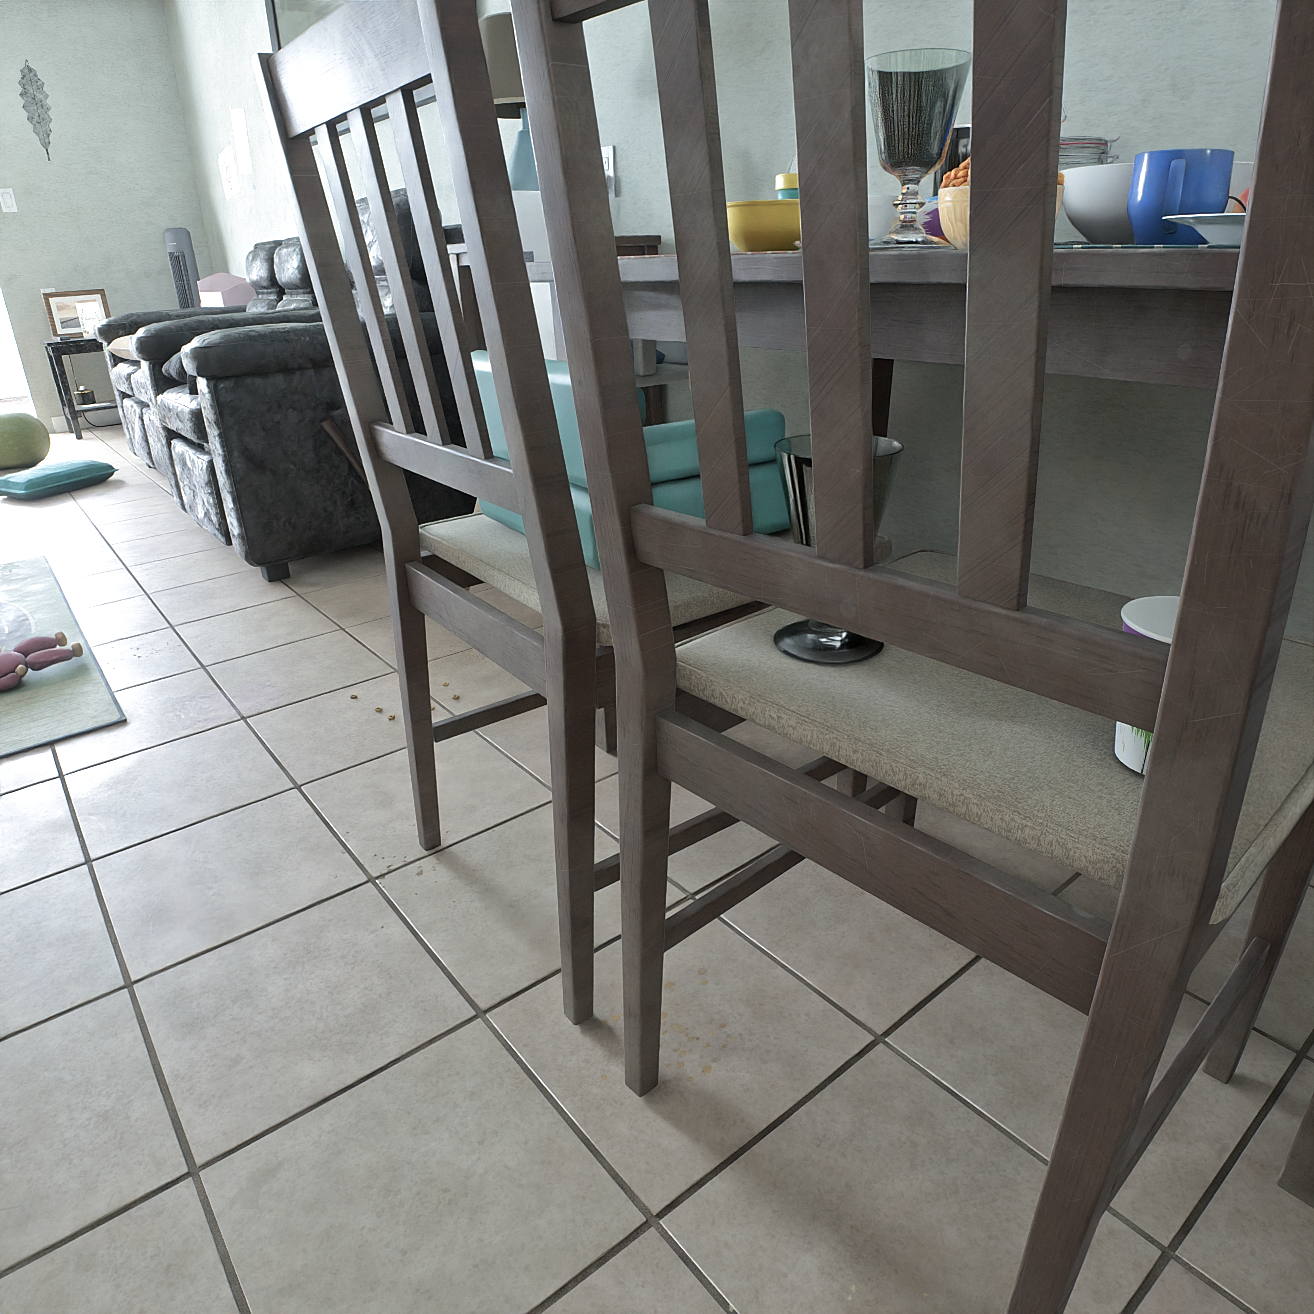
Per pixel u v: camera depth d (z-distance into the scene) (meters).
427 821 1.214
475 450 0.787
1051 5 0.301
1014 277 0.354
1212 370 0.619
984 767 0.544
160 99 4.643
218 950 1.062
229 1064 0.906
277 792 1.386
